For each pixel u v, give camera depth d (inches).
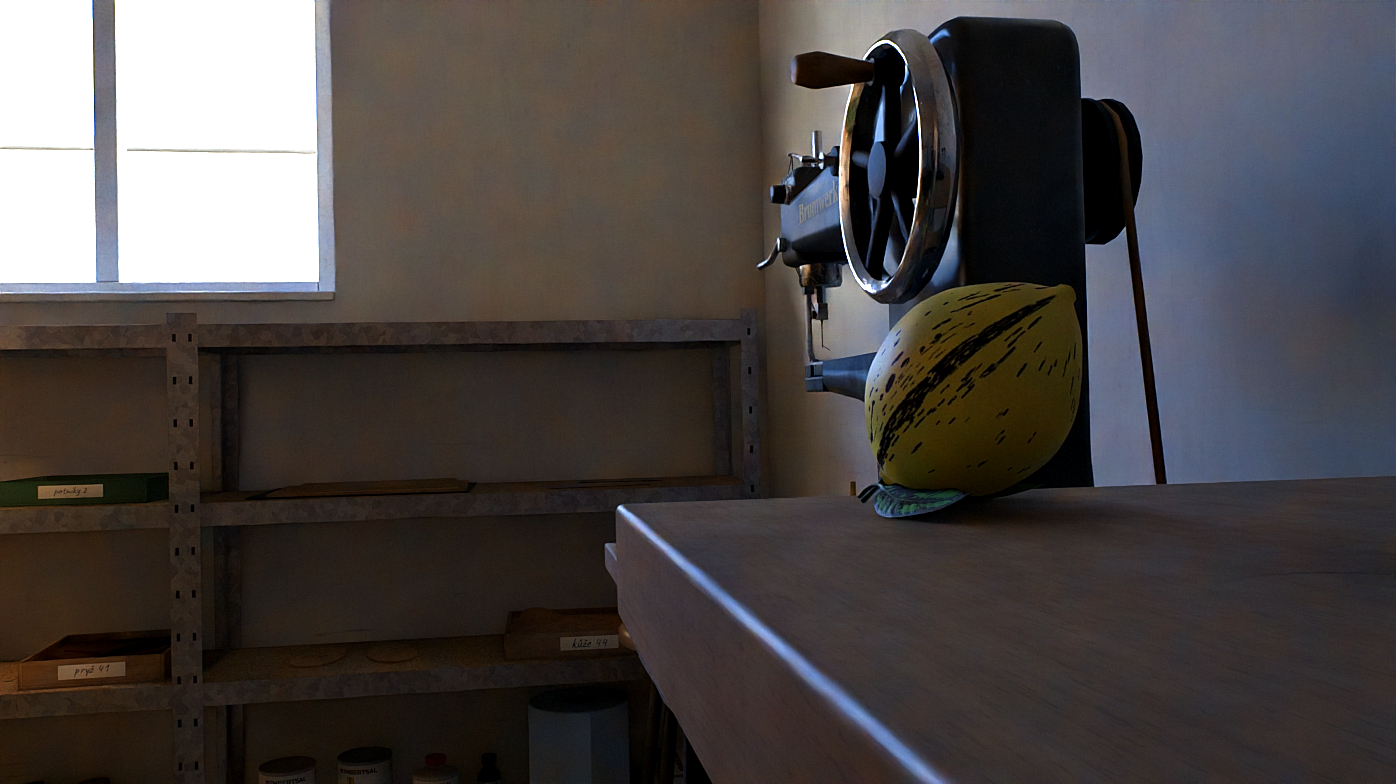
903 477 13.60
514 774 93.72
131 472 89.26
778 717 6.24
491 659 83.88
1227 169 35.26
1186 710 4.75
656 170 96.67
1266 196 33.48
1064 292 12.83
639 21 96.68
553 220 95.14
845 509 13.97
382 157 92.92
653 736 74.28
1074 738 4.39
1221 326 35.71
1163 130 38.62
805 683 5.69
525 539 94.24
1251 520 11.77
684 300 96.85
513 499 82.34
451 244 93.70
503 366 94.21
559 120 95.38
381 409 92.52
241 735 89.96
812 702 5.53
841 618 6.94
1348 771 3.94
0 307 87.92
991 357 12.49
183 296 89.23
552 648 83.59
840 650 6.04
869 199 30.69
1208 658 5.67
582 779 84.59
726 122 97.76
